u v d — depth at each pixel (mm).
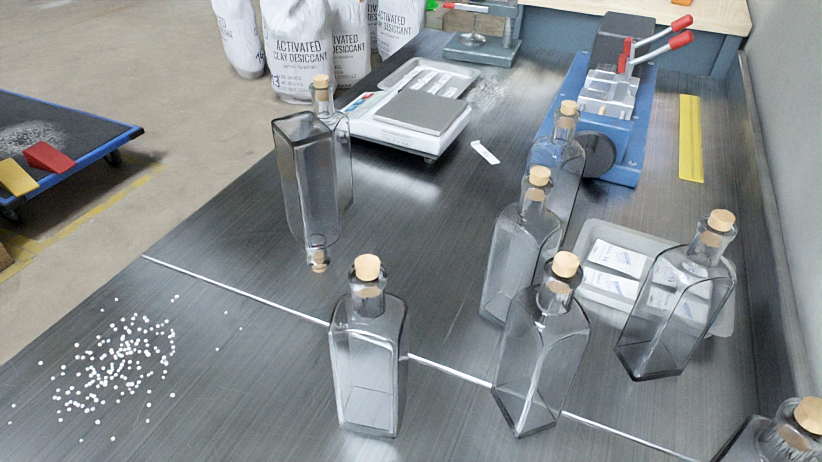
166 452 425
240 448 429
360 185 726
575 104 526
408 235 645
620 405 469
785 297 495
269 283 575
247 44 2851
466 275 593
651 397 476
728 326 511
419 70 1033
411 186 727
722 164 793
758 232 602
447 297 566
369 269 332
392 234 646
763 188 638
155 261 600
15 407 452
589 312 554
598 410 464
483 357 506
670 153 815
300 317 539
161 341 511
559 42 1196
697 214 693
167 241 625
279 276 584
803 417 264
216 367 489
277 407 459
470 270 599
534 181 427
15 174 1792
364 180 736
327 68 2659
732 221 382
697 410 467
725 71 1080
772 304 506
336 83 2783
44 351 498
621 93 806
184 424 444
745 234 646
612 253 615
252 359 497
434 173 754
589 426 452
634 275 591
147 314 537
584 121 713
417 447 433
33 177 1853
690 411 466
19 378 475
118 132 2114
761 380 481
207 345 508
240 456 424
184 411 453
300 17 2451
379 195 709
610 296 539
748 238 630
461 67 1022
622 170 727
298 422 448
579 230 661
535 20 1189
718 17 1035
